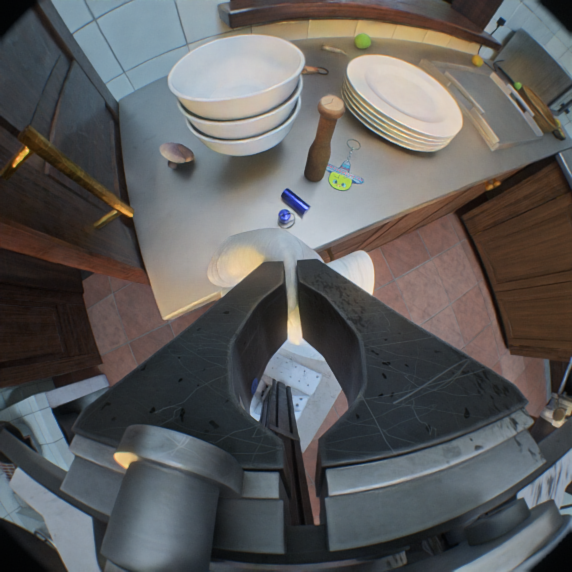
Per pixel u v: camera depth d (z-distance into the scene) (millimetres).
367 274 128
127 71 292
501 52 390
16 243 102
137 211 308
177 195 313
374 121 311
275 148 330
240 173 321
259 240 132
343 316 57
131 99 343
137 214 307
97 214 214
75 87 175
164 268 298
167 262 300
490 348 1167
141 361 1082
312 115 343
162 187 314
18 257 631
